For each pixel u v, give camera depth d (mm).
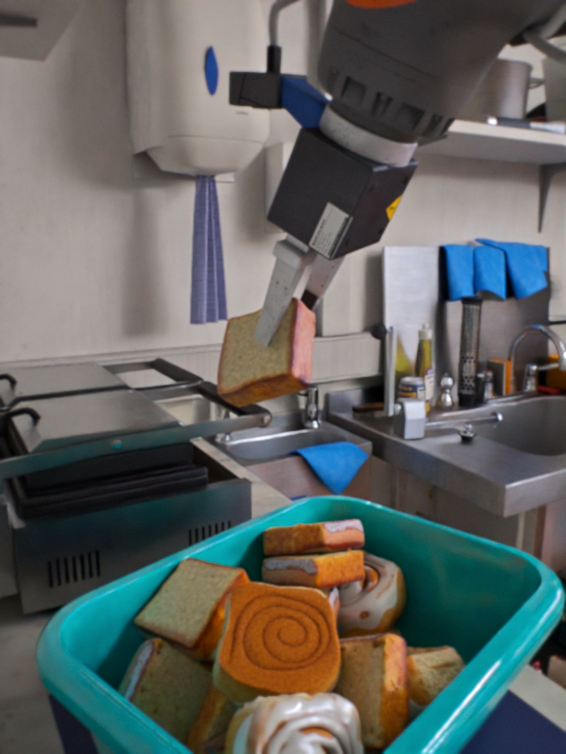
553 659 1560
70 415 851
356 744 405
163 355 1360
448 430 1510
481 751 542
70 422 818
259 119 1189
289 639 456
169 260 1378
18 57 930
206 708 473
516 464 1279
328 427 1577
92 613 522
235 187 1421
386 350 1635
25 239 1229
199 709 493
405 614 679
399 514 686
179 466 849
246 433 1528
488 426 1732
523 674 644
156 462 821
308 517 721
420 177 1668
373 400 1706
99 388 1015
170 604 542
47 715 586
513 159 1765
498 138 1405
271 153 1404
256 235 1468
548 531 1369
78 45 1209
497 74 1420
